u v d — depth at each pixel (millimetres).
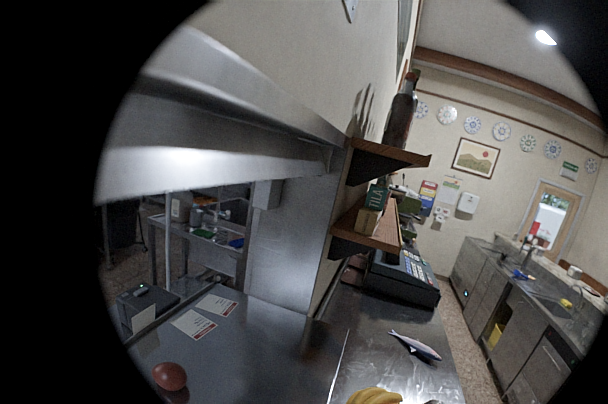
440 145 3505
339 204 774
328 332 690
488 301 2497
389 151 651
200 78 130
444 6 1867
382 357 853
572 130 3130
